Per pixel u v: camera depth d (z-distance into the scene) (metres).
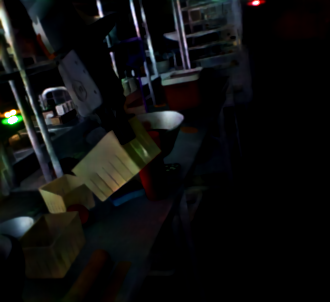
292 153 3.011
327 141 3.093
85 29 0.526
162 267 1.351
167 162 1.171
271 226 2.073
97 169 0.593
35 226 0.763
